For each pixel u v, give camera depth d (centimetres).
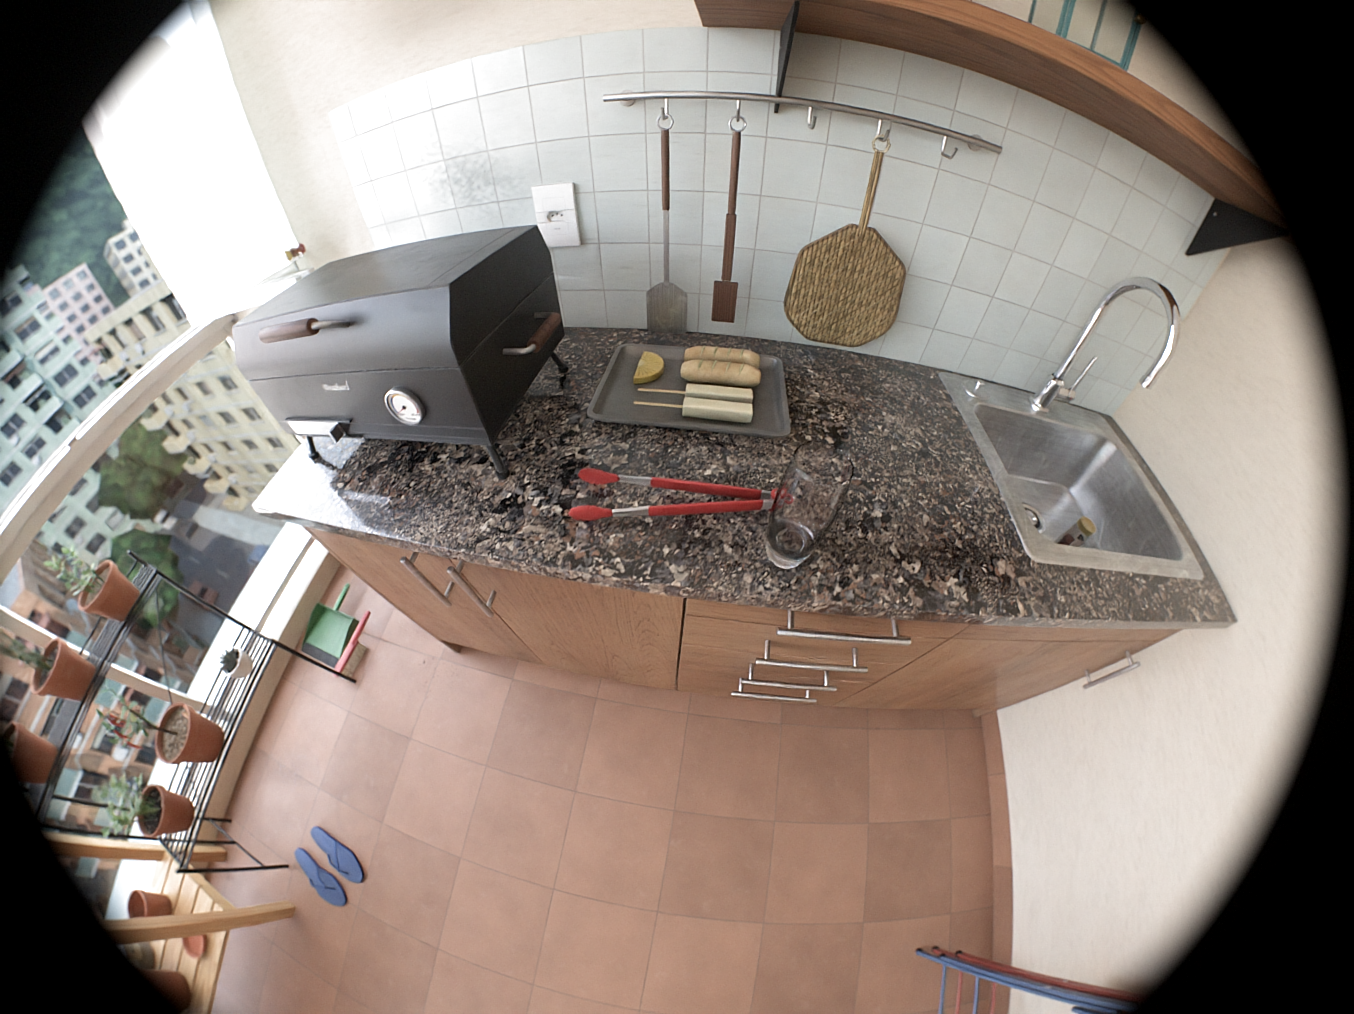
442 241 47.7
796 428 59.8
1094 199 36.6
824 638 49.1
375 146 51.2
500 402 48.8
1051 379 60.0
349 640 126.9
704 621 60.9
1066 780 62.8
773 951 69.9
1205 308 36.8
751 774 102.5
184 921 33.9
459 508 51.1
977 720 104.3
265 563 149.0
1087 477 67.2
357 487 54.4
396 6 31.3
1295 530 21.7
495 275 41.6
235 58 30.4
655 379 67.5
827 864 84.0
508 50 39.3
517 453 57.5
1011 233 47.5
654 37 37.4
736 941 72.6
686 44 37.9
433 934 70.3
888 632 55.1
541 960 69.0
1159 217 32.3
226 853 70.6
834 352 75.2
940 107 36.6
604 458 56.2
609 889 82.8
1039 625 39.5
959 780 93.3
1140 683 50.8
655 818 95.6
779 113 44.2
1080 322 54.0
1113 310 49.0
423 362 38.7
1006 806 79.7
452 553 47.9
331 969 56.8
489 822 93.2
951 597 40.9
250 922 50.3
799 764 103.2
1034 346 61.8
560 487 53.0
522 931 74.0
